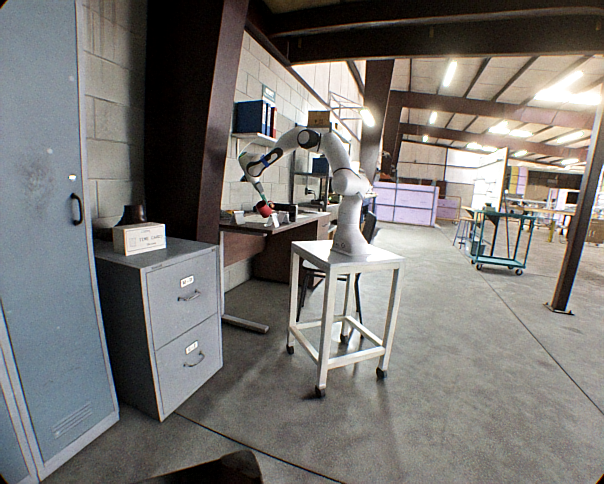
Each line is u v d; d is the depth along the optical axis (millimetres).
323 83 4897
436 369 1551
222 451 973
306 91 3756
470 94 12943
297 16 2432
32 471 747
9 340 682
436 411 1221
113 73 1262
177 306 1123
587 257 5185
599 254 5631
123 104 1349
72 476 809
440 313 2330
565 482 864
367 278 3201
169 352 1098
